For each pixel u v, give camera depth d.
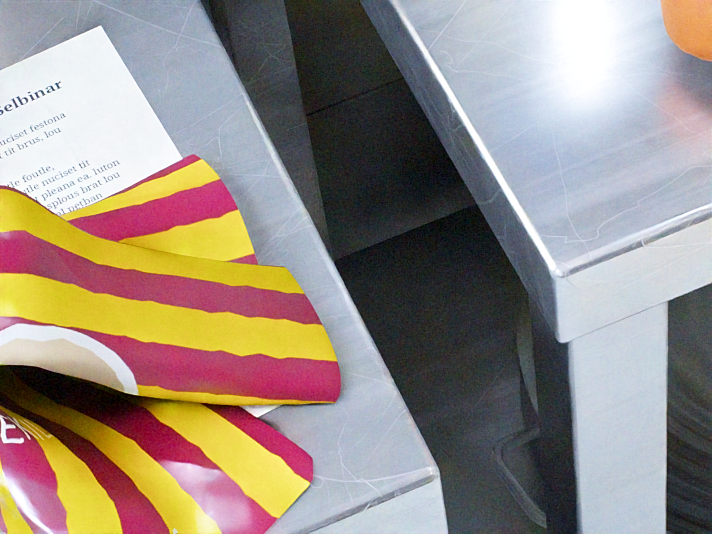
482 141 0.710
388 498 0.633
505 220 0.708
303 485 0.634
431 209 1.635
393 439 0.642
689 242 0.688
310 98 1.492
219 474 0.635
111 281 0.621
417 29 0.743
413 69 0.758
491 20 0.742
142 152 0.721
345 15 1.446
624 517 0.856
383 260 1.572
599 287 0.686
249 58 1.330
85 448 0.615
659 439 0.823
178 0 0.764
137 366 0.608
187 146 0.722
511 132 0.710
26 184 0.718
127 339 0.607
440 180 1.614
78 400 0.645
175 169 0.703
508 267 1.556
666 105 0.710
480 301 1.540
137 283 0.629
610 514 0.850
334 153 1.544
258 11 1.304
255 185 0.708
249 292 0.657
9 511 0.617
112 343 0.603
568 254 0.677
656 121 0.706
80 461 0.605
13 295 0.591
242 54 1.325
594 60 0.725
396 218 1.627
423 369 1.510
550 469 0.862
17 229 0.605
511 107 0.717
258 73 1.343
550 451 0.849
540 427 0.850
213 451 0.639
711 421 1.287
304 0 1.421
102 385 0.653
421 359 1.515
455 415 1.484
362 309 1.548
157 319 0.620
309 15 1.433
